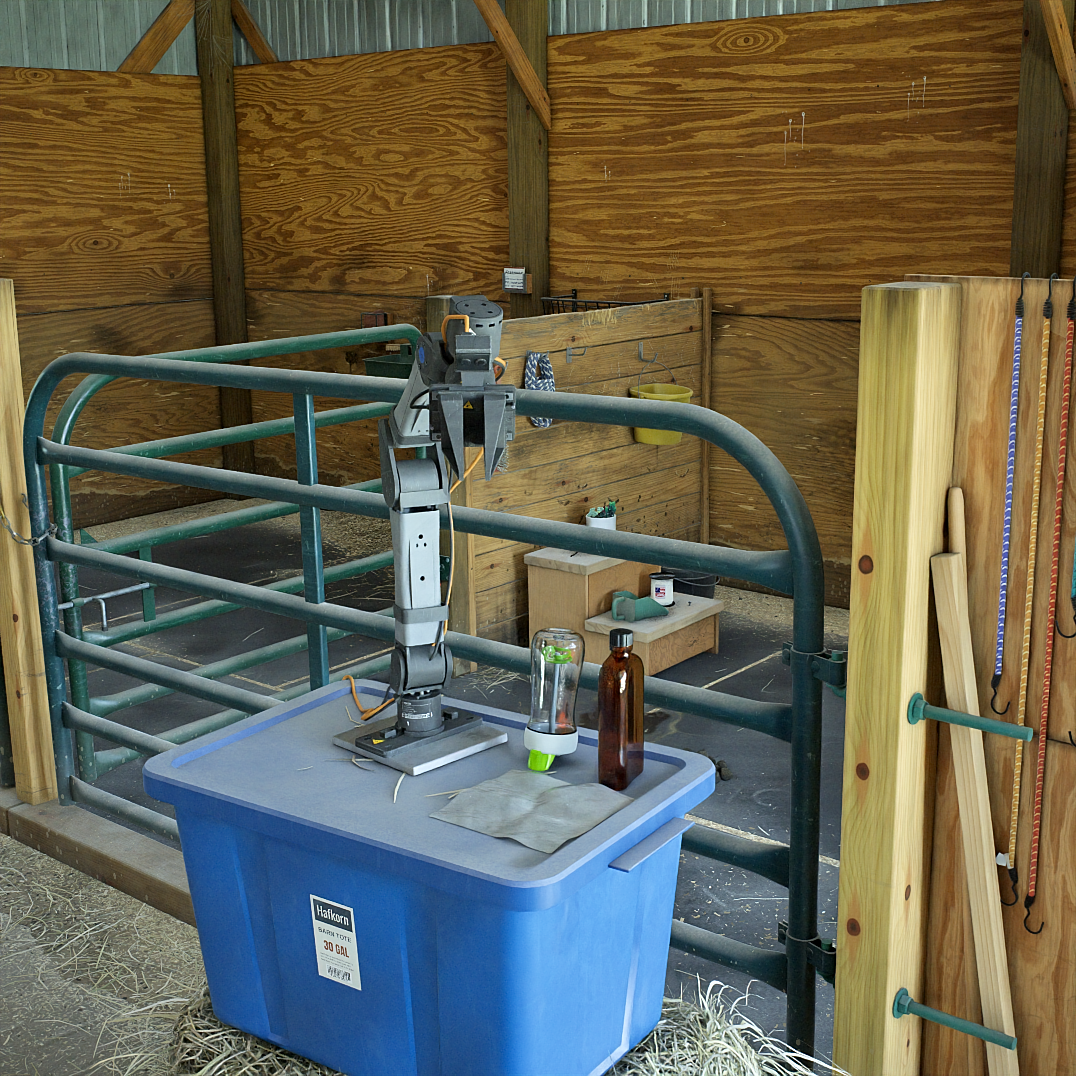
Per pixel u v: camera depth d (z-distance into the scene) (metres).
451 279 7.456
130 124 7.919
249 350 4.614
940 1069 2.573
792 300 6.231
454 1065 1.906
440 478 2.084
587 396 2.686
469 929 1.822
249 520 4.709
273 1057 2.114
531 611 5.684
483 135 7.148
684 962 3.503
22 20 7.447
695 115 6.367
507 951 1.799
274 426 4.734
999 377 2.276
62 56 7.625
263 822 1.953
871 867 2.419
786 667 5.613
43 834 4.090
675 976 3.442
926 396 2.241
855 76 5.862
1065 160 5.398
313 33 7.848
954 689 2.340
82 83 7.667
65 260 7.738
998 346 2.267
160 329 8.250
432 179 7.414
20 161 7.465
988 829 2.372
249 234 8.386
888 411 2.251
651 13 6.484
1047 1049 2.432
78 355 3.695
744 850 2.635
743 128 6.229
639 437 6.140
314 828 1.900
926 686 2.388
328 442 8.278
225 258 8.373
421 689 2.157
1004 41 5.457
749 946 2.695
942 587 2.321
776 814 4.315
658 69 6.444
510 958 1.801
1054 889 2.373
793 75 6.035
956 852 2.475
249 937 2.077
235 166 8.335
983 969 2.398
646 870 2.022
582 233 6.874
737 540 6.635
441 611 2.112
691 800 2.011
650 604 5.493
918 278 2.331
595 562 5.509
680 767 2.087
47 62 7.565
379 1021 1.966
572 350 5.838
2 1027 3.260
